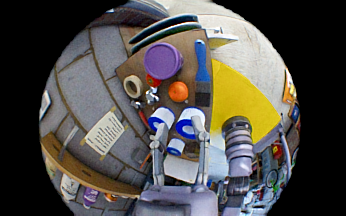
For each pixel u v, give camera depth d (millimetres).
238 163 211
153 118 313
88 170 183
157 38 218
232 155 250
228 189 173
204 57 142
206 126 331
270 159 629
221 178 3826
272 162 542
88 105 217
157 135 98
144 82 293
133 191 348
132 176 482
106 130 317
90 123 238
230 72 208
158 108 358
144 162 536
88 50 98
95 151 260
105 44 159
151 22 229
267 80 331
